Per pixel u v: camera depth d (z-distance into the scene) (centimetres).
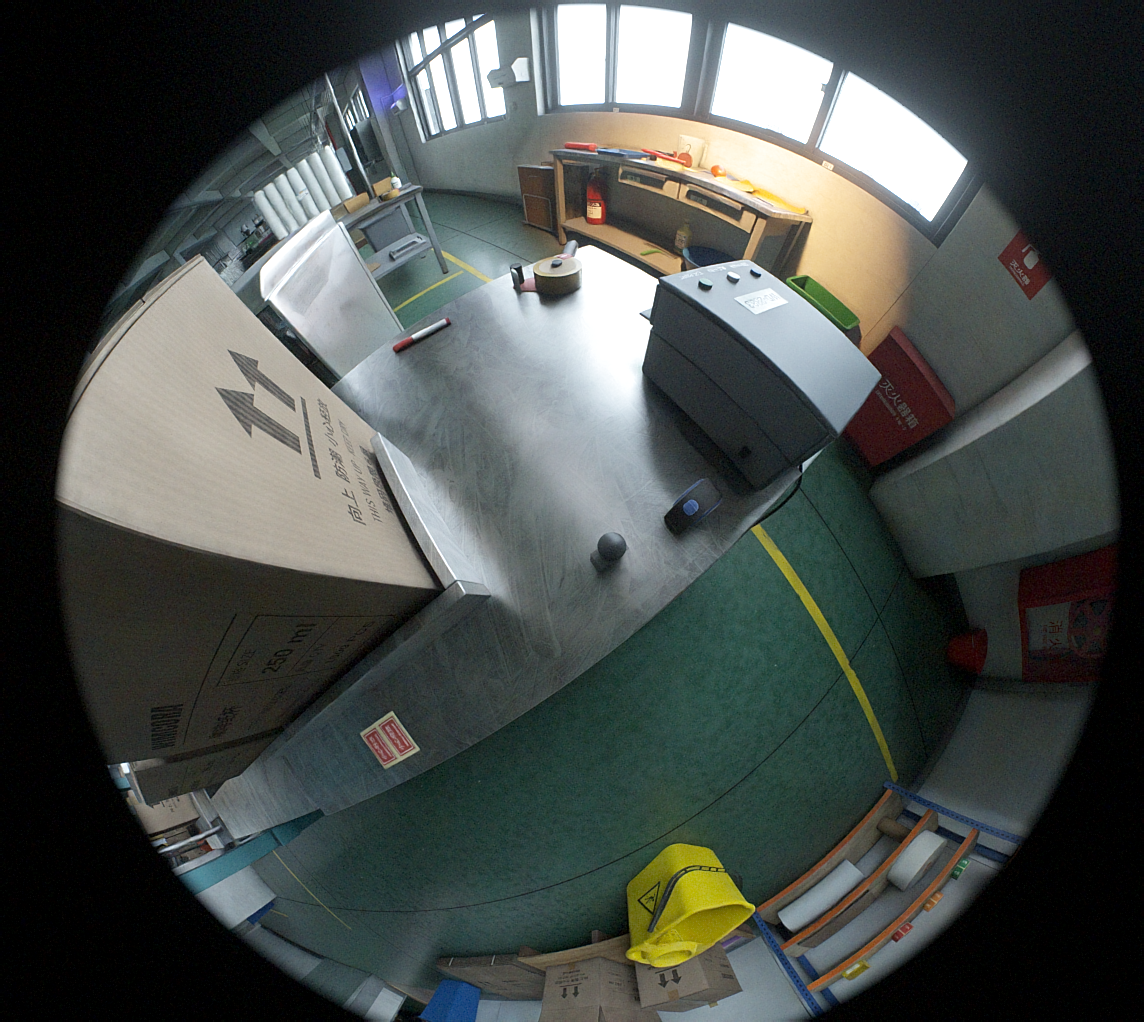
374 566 21.0
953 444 56.7
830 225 53.6
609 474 41.7
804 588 102.6
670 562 39.1
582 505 40.7
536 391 44.9
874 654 94.9
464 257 153.6
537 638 37.0
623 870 75.9
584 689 96.0
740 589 103.0
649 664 97.8
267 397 14.1
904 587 101.3
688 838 79.7
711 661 97.6
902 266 40.6
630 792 86.5
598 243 154.0
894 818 58.8
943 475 64.6
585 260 54.6
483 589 36.3
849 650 96.2
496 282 52.7
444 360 47.0
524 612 37.7
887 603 99.9
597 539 39.8
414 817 80.2
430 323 49.9
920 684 88.4
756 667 96.6
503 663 36.3
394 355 48.1
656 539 39.7
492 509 40.6
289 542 12.2
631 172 71.9
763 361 25.2
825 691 92.8
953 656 83.5
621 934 60.7
